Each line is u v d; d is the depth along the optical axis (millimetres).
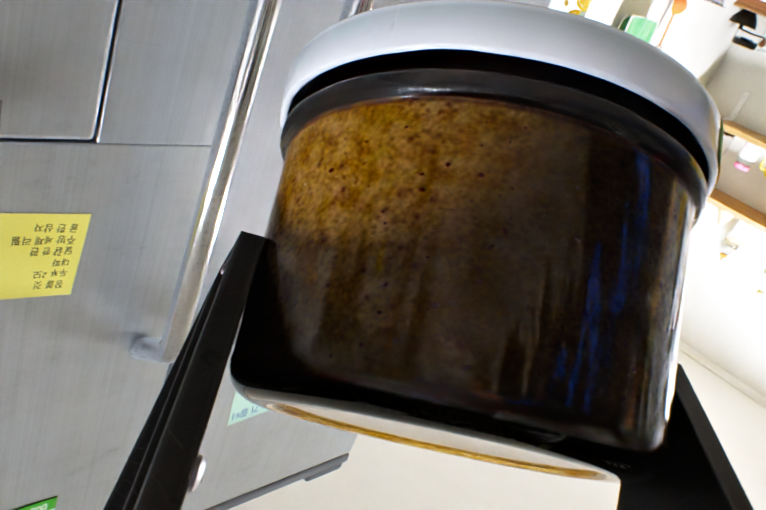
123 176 566
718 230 3208
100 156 543
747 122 3081
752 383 3177
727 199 3069
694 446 123
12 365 599
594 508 2156
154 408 125
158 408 125
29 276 561
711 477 117
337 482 1896
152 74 533
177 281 605
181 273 597
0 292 552
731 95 3113
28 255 550
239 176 646
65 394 656
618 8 2346
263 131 635
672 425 131
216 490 919
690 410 129
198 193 626
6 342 582
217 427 842
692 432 125
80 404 675
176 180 602
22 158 504
